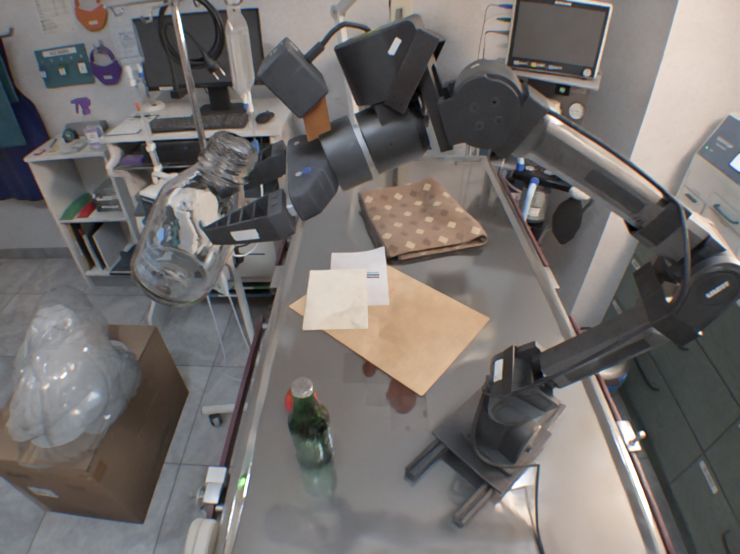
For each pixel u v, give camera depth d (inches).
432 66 13.44
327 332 32.97
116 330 60.40
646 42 48.67
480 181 53.34
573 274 73.17
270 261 74.49
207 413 66.31
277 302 35.11
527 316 34.47
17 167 80.93
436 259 40.46
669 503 55.64
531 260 40.25
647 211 13.37
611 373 57.93
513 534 21.37
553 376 17.80
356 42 11.99
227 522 21.43
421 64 12.08
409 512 22.49
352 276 38.20
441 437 24.98
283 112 70.89
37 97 76.46
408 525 21.93
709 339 47.76
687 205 53.44
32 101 76.91
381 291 36.71
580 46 48.47
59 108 78.35
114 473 48.65
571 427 26.41
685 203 53.85
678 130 51.76
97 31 69.28
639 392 62.58
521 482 23.67
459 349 31.66
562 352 19.54
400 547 21.01
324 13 69.36
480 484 23.69
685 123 51.06
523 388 19.08
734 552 39.67
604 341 17.90
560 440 25.71
